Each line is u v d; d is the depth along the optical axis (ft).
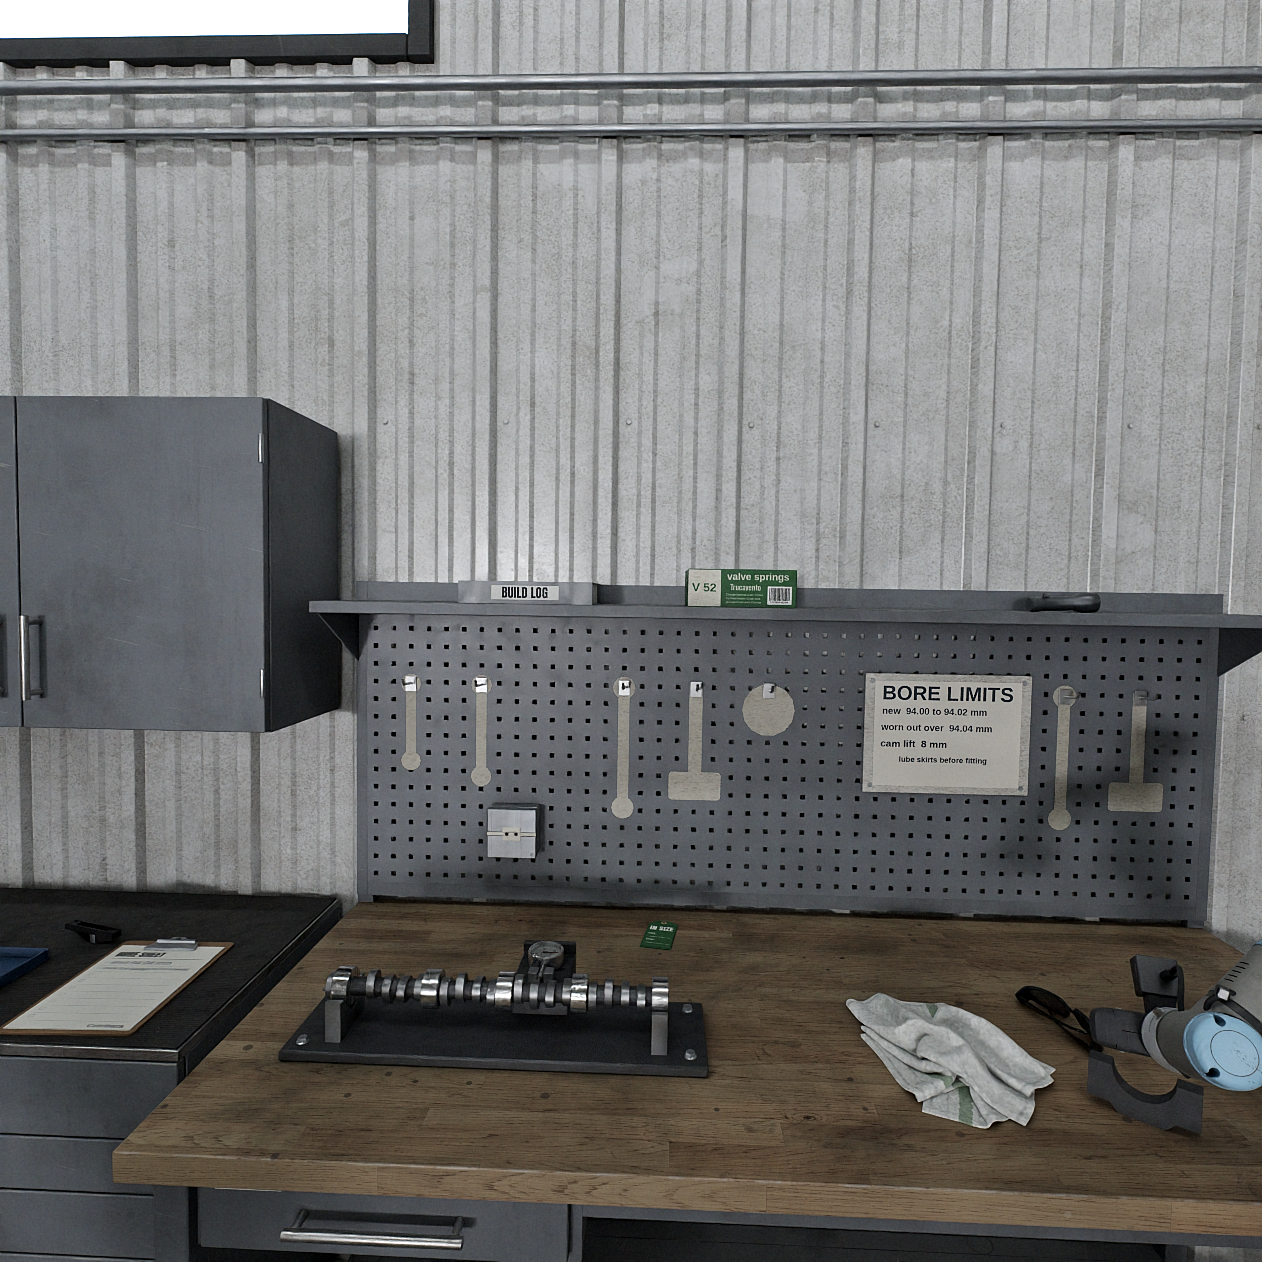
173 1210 3.060
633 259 5.184
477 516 5.241
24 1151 3.653
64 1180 3.652
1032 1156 2.989
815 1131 3.110
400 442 5.283
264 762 5.450
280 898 5.362
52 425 4.318
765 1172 2.885
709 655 5.118
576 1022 3.781
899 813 5.117
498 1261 3.018
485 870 5.247
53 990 4.076
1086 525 5.148
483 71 5.100
